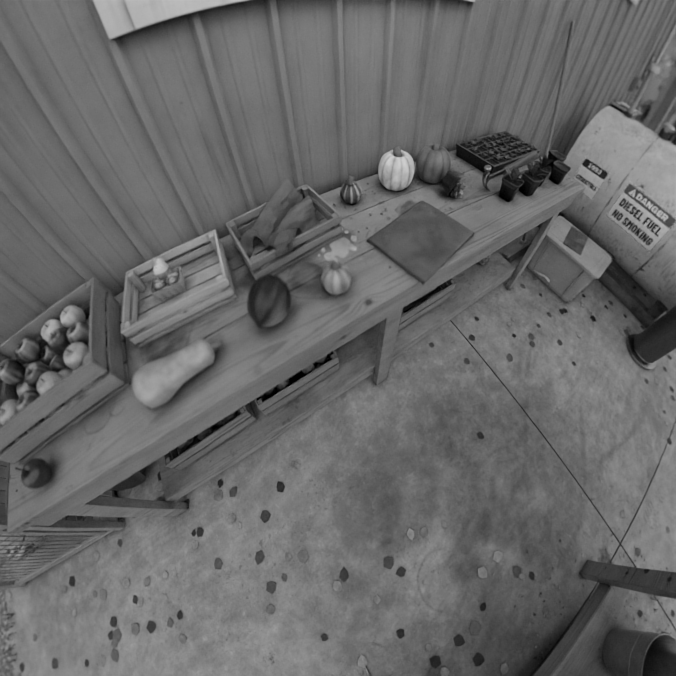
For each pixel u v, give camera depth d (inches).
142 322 25.39
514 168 38.78
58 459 20.77
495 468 51.30
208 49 21.09
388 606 39.98
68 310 24.07
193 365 23.97
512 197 40.76
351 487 50.42
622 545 40.97
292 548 44.86
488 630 36.92
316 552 44.59
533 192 42.55
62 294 27.66
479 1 30.72
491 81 43.87
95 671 30.27
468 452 53.22
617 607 30.56
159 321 28.86
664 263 54.56
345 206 39.78
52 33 12.71
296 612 39.47
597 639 28.74
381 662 35.43
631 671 21.41
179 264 32.71
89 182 22.32
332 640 37.29
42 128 16.61
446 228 36.56
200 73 22.64
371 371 56.28
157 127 23.64
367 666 35.15
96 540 41.15
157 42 18.44
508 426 55.58
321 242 34.01
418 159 41.52
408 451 53.74
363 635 37.69
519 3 33.12
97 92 18.04
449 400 59.09
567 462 50.79
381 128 40.21
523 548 43.31
